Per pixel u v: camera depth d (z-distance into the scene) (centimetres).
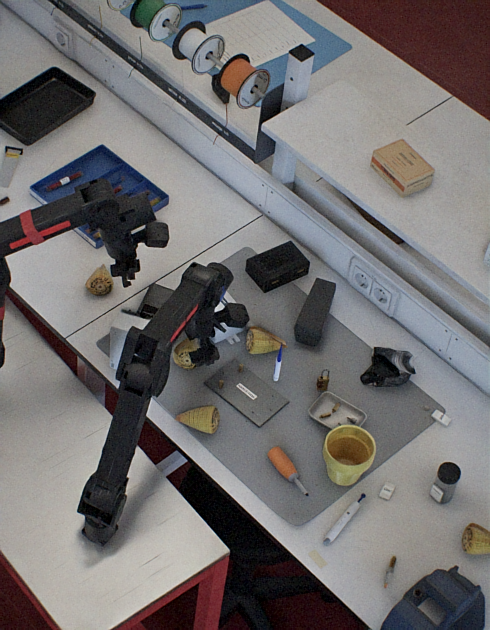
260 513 274.1
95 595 266.6
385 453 285.9
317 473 281.2
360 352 303.0
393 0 537.6
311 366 299.2
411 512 277.3
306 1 383.9
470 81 509.4
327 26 377.4
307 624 359.3
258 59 365.0
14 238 262.9
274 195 321.2
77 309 304.2
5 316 309.8
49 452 287.1
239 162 325.6
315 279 316.1
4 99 342.2
